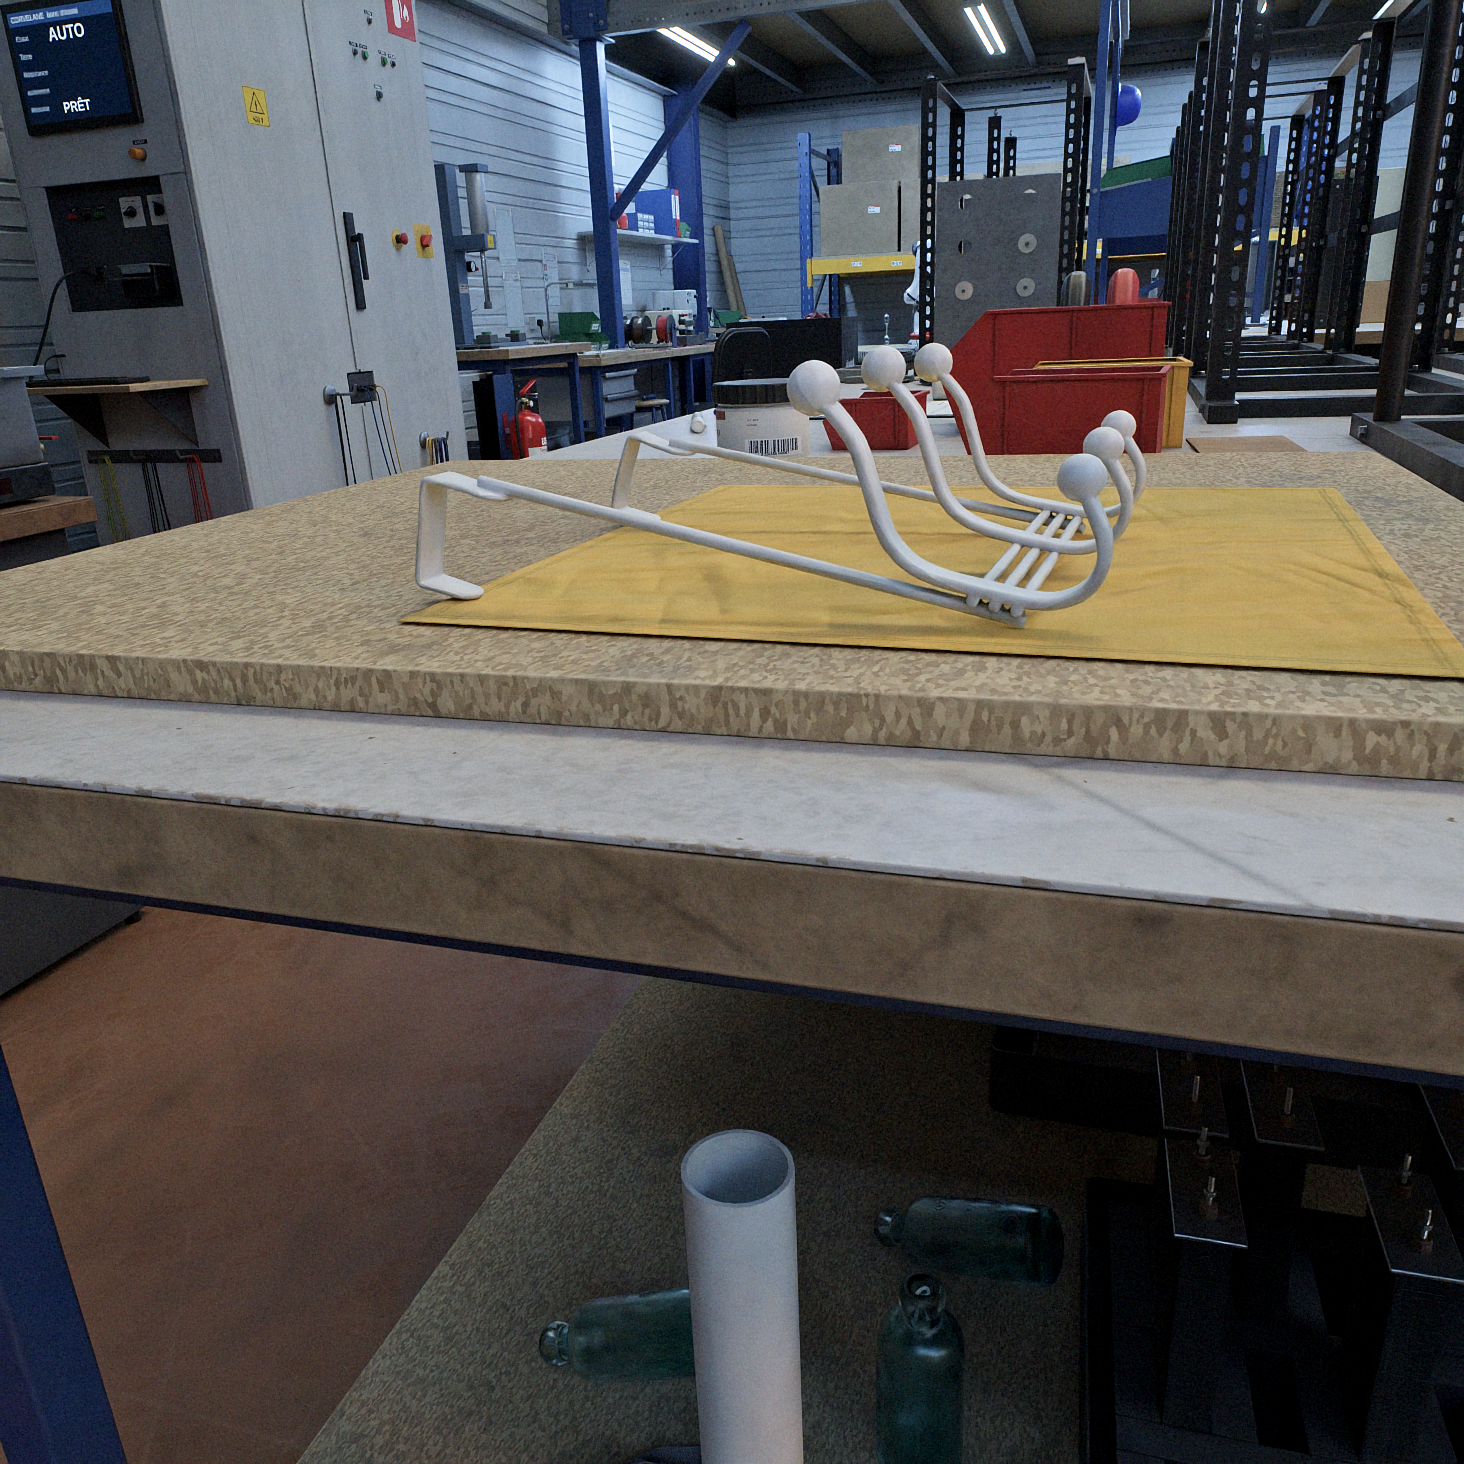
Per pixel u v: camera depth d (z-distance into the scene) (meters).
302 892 0.357
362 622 0.482
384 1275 1.282
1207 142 1.679
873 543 0.583
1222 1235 0.740
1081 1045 1.323
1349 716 0.325
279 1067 1.657
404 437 4.194
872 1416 0.903
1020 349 1.222
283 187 3.516
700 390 9.548
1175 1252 0.793
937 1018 1.404
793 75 9.787
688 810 0.328
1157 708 0.339
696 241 8.918
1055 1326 0.974
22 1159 0.592
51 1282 0.614
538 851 0.323
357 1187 1.416
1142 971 0.279
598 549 0.603
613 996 1.792
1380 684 0.349
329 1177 1.436
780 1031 1.393
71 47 3.135
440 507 0.500
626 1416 0.912
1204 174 1.693
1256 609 0.430
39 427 3.929
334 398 3.760
